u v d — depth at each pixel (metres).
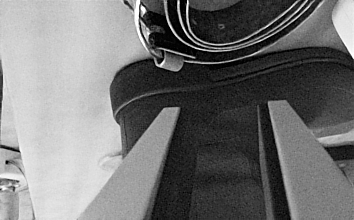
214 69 0.339
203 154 0.258
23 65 0.275
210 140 0.271
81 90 0.320
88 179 0.511
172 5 0.256
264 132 0.056
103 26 0.258
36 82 0.296
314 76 0.328
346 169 0.750
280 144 0.051
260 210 0.249
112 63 0.297
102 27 0.259
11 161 2.089
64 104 0.333
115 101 0.297
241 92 0.307
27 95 0.309
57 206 0.583
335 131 0.532
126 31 0.268
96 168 0.482
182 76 0.295
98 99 0.339
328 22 0.315
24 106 0.322
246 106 0.299
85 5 0.238
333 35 0.334
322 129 0.506
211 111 0.286
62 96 0.321
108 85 0.323
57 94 0.317
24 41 0.254
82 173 0.487
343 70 0.346
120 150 0.450
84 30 0.257
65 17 0.243
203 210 0.235
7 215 1.993
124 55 0.291
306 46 0.340
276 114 0.059
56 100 0.325
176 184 0.051
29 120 0.343
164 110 0.068
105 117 0.371
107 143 0.424
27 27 0.243
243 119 0.291
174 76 0.293
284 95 0.312
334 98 0.339
